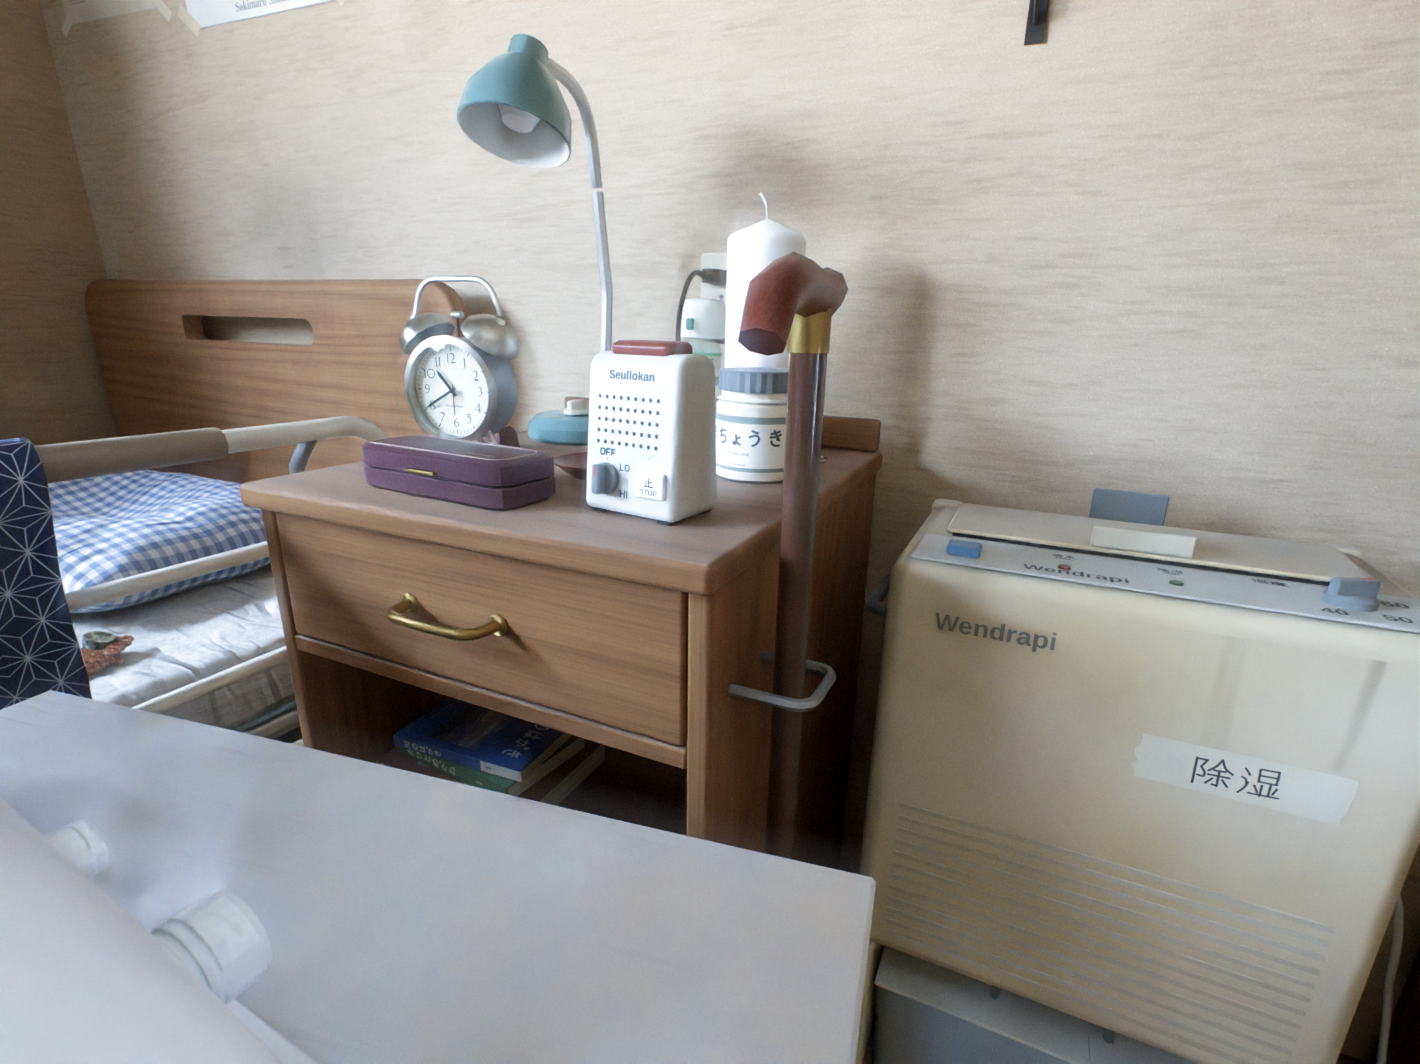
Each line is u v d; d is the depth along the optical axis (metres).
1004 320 0.719
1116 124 0.639
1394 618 0.419
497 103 0.641
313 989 0.203
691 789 0.456
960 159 0.697
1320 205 0.596
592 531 0.452
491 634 0.496
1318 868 0.454
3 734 0.322
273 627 0.832
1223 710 0.452
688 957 0.216
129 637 0.759
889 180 0.729
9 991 0.108
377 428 0.779
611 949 0.218
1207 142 0.616
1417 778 0.419
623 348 0.466
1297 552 0.528
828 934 0.225
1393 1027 0.704
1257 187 0.610
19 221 1.224
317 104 1.020
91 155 1.264
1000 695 0.512
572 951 0.217
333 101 1.006
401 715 0.720
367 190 1.023
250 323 1.206
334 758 0.309
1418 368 0.598
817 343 0.397
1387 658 0.409
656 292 0.873
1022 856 0.537
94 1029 0.111
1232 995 0.498
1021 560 0.513
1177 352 0.664
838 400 0.813
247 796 0.283
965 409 0.757
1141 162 0.638
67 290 1.292
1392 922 0.715
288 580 0.582
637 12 0.793
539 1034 0.191
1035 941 0.552
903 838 0.578
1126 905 0.513
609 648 0.453
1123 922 0.516
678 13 0.774
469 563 0.487
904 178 0.723
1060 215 0.675
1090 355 0.695
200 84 1.106
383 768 0.303
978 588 0.499
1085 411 0.709
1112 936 0.522
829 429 0.773
